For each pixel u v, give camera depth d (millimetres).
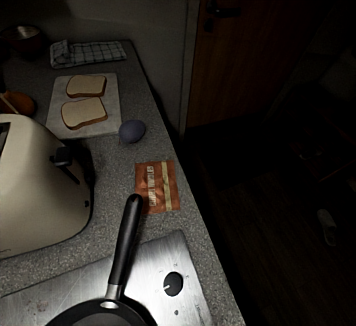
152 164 443
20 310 274
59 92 548
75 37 726
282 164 1618
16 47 598
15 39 574
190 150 1615
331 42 1265
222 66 1100
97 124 490
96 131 476
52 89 569
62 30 694
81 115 486
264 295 1062
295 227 1307
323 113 1347
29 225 239
